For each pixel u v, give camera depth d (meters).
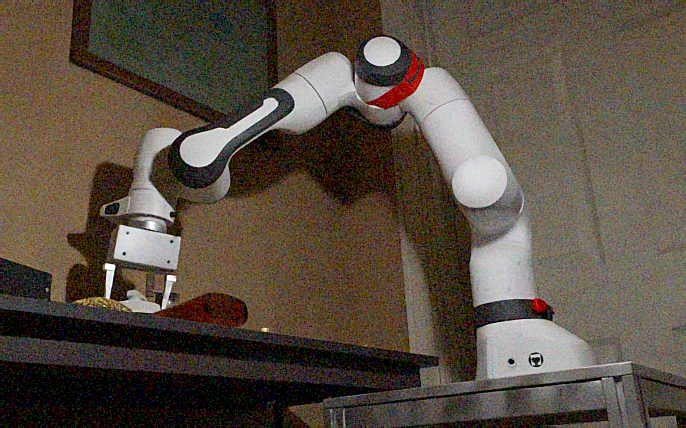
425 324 1.864
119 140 1.536
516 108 1.949
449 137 1.272
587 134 1.799
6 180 1.309
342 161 2.198
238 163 1.819
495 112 1.990
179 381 1.395
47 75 1.433
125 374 1.254
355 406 1.097
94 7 1.557
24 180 1.337
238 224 1.765
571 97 1.858
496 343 1.129
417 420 1.015
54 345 0.798
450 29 2.151
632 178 1.703
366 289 2.032
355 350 1.186
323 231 2.034
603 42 1.826
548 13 1.947
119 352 0.862
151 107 1.632
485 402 0.961
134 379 1.326
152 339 0.905
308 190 2.025
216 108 1.788
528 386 0.935
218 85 1.812
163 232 1.274
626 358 1.622
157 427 1.437
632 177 1.703
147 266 1.254
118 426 1.368
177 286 1.565
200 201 1.320
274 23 2.048
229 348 1.004
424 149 1.994
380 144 2.117
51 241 1.351
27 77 1.395
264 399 1.612
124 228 1.235
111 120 1.532
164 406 1.394
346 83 1.367
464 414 0.975
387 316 1.966
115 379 1.311
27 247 1.309
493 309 1.155
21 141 1.352
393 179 2.057
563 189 1.811
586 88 1.828
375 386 1.255
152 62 1.650
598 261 1.720
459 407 0.982
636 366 0.877
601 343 1.671
